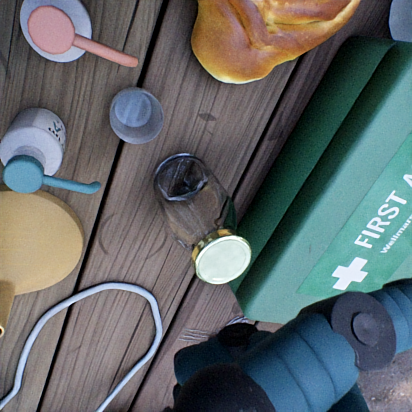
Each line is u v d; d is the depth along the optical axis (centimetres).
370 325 7.3
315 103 34.0
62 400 48.8
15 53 25.9
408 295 8.3
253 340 10.7
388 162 30.2
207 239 23.4
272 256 33.9
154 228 37.9
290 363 6.6
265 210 36.8
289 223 32.9
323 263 34.9
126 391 52.1
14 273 28.4
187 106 31.8
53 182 22.3
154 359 50.7
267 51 26.9
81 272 39.8
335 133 30.7
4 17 24.6
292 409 6.1
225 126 34.0
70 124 29.7
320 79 34.3
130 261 39.3
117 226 36.4
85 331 43.1
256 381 6.3
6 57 25.8
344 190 30.4
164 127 32.2
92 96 29.0
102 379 48.9
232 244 23.8
